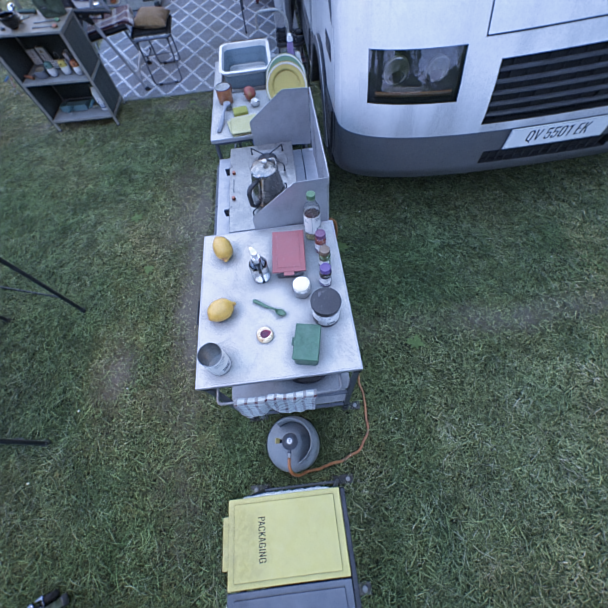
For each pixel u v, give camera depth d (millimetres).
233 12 4203
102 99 2885
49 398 1800
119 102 3163
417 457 1541
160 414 1719
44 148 2984
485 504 1433
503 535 1376
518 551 1354
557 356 1736
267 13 4126
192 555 1396
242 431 1646
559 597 1287
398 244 2163
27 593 1400
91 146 2964
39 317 2075
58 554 1454
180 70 3554
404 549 1376
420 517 1420
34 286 2200
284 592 836
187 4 4412
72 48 2582
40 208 2572
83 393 1805
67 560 1441
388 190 2433
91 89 2893
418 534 1397
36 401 1765
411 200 2367
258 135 1584
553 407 1613
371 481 1504
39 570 1429
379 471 1522
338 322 1050
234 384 971
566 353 1741
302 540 881
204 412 1710
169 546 1418
